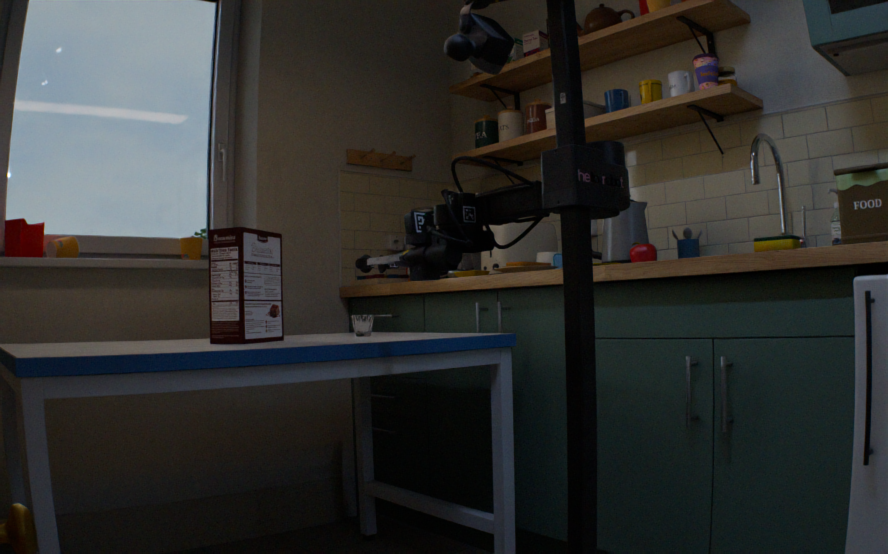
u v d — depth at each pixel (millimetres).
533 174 2700
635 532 1658
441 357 1714
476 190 2954
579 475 1065
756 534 1397
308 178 2612
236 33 2648
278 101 2541
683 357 1574
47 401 1933
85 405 2016
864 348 1196
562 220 1103
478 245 1275
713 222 2097
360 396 2362
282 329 1793
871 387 1147
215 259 1644
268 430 2440
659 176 2254
